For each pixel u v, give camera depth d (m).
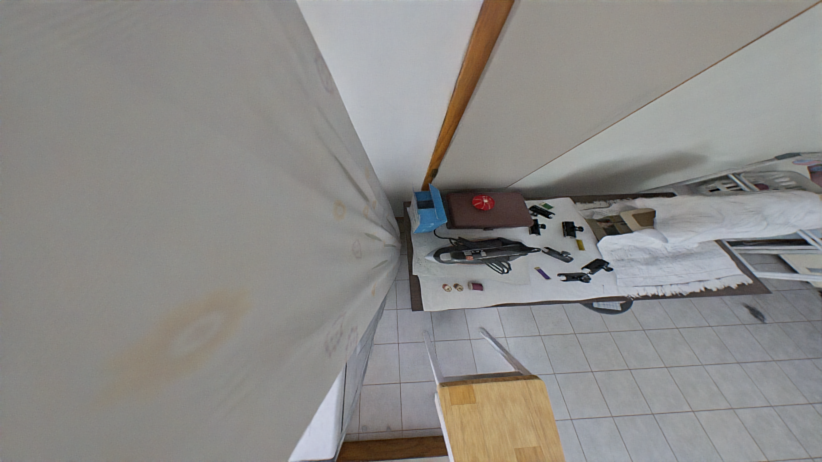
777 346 1.025
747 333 1.055
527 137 0.379
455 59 0.239
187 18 0.065
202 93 0.067
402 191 0.765
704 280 0.542
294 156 0.124
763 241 1.264
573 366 0.978
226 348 0.068
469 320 1.081
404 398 0.913
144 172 0.050
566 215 0.648
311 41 0.160
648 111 0.350
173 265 0.054
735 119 0.384
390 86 0.274
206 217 0.065
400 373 0.960
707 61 0.232
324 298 0.148
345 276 0.195
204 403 0.059
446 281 0.535
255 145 0.089
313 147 0.144
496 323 1.074
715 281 0.535
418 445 0.810
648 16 0.183
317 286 0.135
